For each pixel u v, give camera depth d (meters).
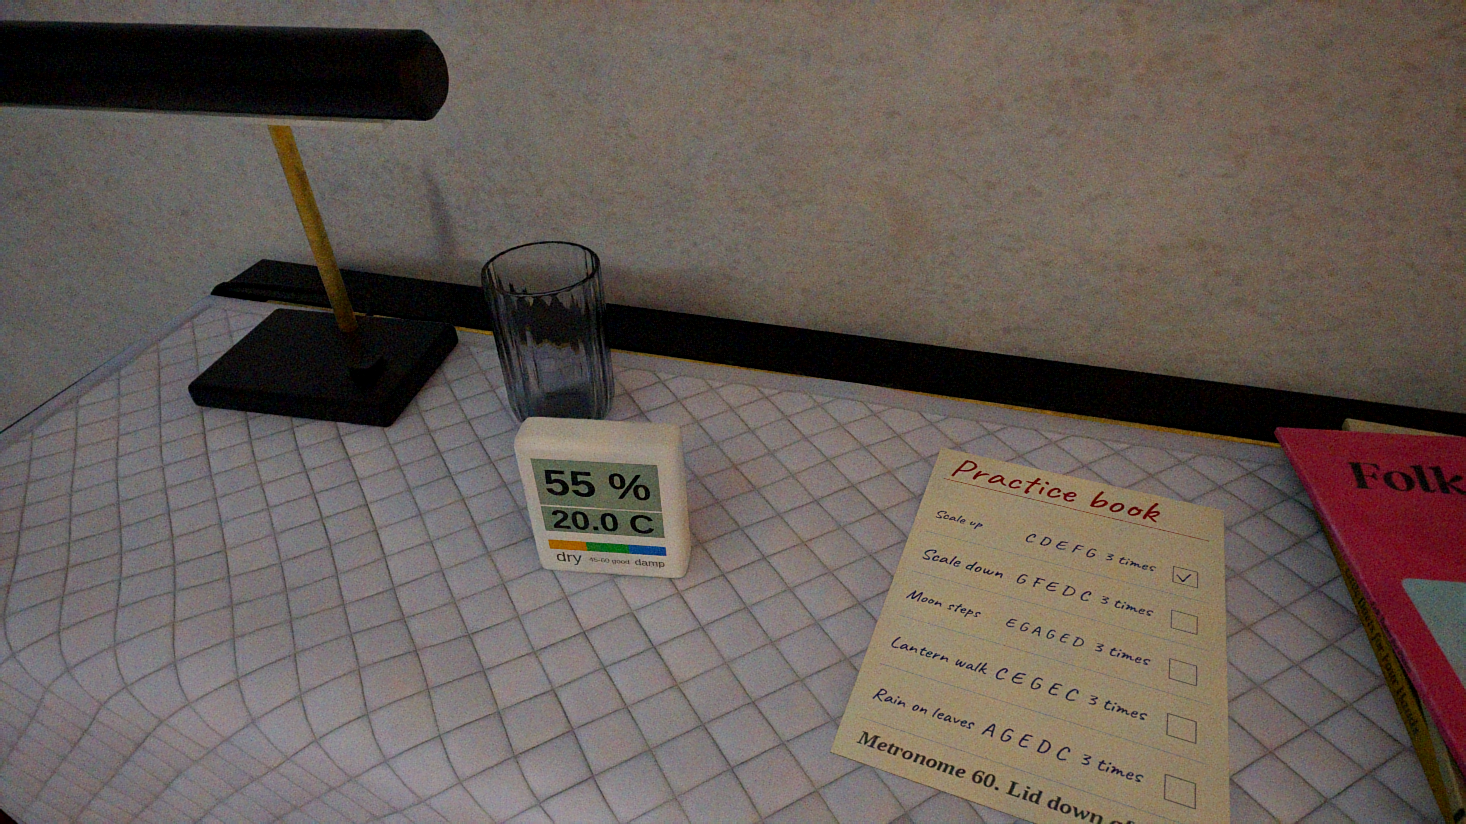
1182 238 0.542
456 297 0.684
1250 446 0.509
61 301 0.895
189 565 0.460
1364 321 0.540
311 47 0.325
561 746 0.369
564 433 0.401
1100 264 0.566
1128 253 0.557
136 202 0.783
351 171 0.695
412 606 0.434
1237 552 0.446
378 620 0.425
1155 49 0.487
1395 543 0.414
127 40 0.340
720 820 0.340
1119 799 0.344
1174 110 0.502
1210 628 0.407
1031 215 0.561
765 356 0.605
